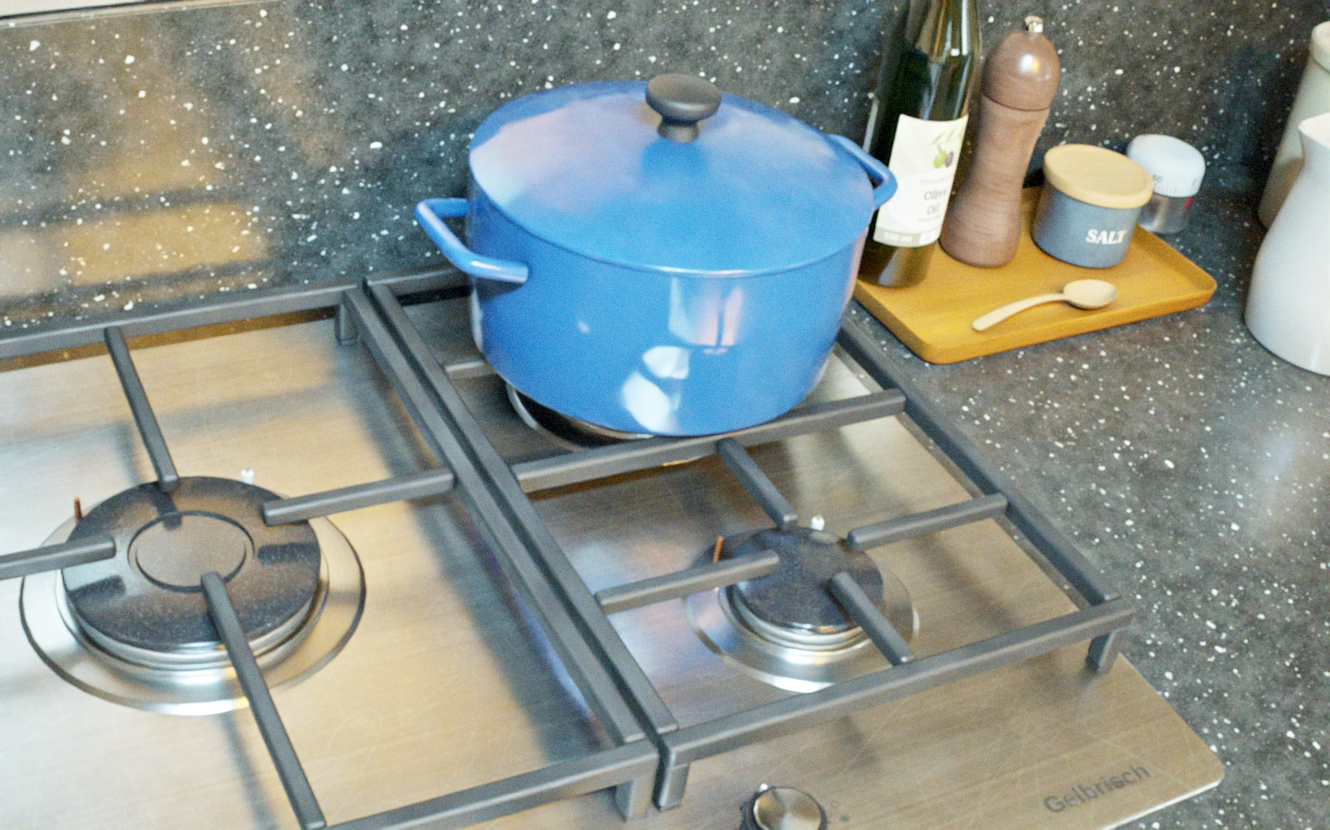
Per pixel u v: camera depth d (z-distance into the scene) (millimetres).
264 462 894
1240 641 886
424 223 853
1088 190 1165
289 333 997
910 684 762
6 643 757
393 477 831
